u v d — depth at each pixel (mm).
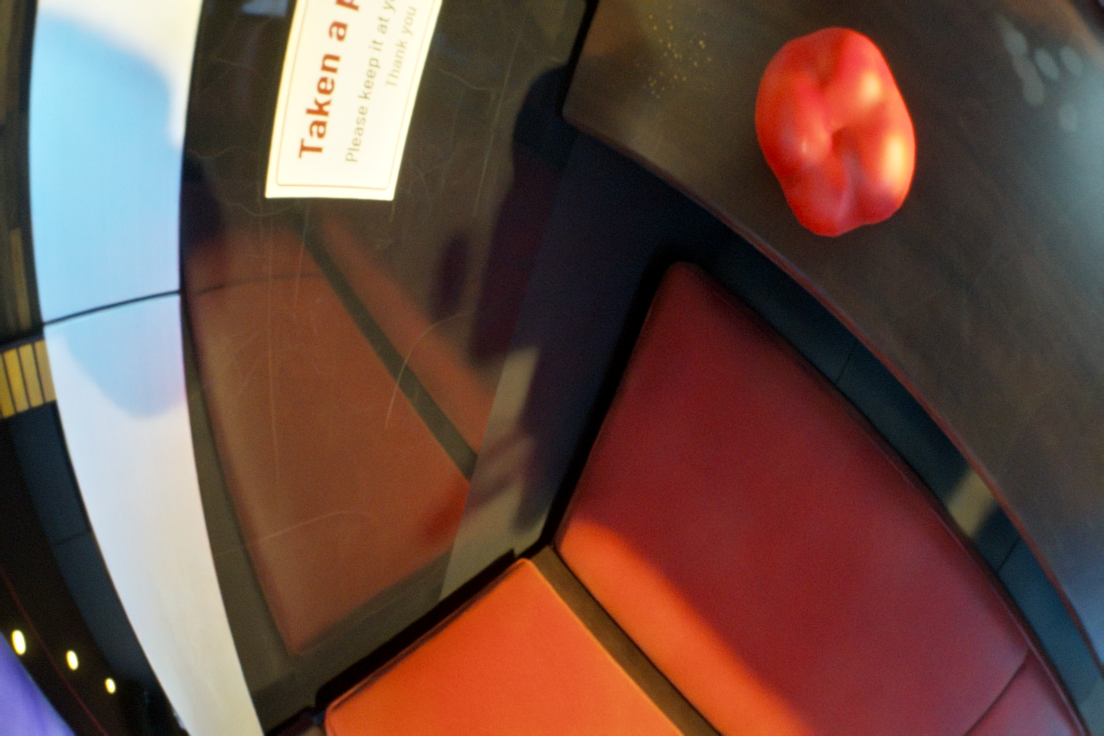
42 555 1837
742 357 490
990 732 276
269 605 280
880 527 397
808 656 469
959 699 317
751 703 530
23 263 977
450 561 525
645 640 637
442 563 504
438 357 325
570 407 601
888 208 126
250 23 114
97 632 2852
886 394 701
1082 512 91
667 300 543
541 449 589
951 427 156
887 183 119
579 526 685
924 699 355
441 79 207
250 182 151
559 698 492
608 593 668
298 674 352
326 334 229
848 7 151
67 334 84
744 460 502
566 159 329
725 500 525
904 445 684
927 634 355
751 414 489
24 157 777
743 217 218
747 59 196
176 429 148
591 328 531
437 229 262
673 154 236
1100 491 80
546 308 423
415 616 514
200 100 113
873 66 109
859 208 134
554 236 374
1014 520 131
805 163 140
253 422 208
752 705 529
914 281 161
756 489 497
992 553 543
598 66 254
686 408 542
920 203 152
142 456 134
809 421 446
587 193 381
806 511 457
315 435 255
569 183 352
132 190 93
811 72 125
